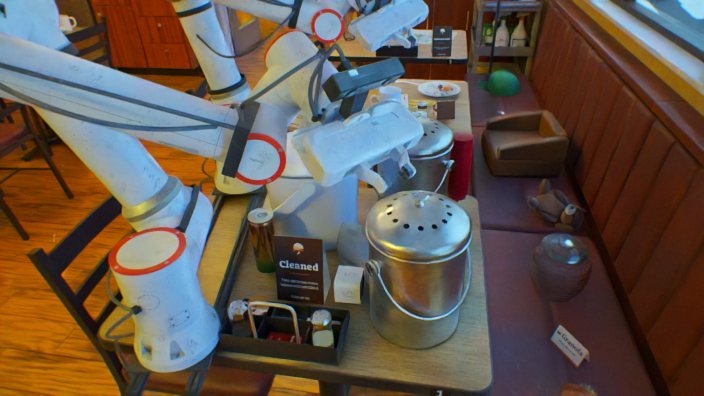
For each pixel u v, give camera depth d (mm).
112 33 4334
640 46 1586
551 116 1919
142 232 764
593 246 1487
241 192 1250
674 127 1147
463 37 2673
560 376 1093
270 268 1002
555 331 1168
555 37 2438
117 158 746
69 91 546
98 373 1666
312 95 617
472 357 816
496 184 1820
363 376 791
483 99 2584
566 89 2135
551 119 1893
